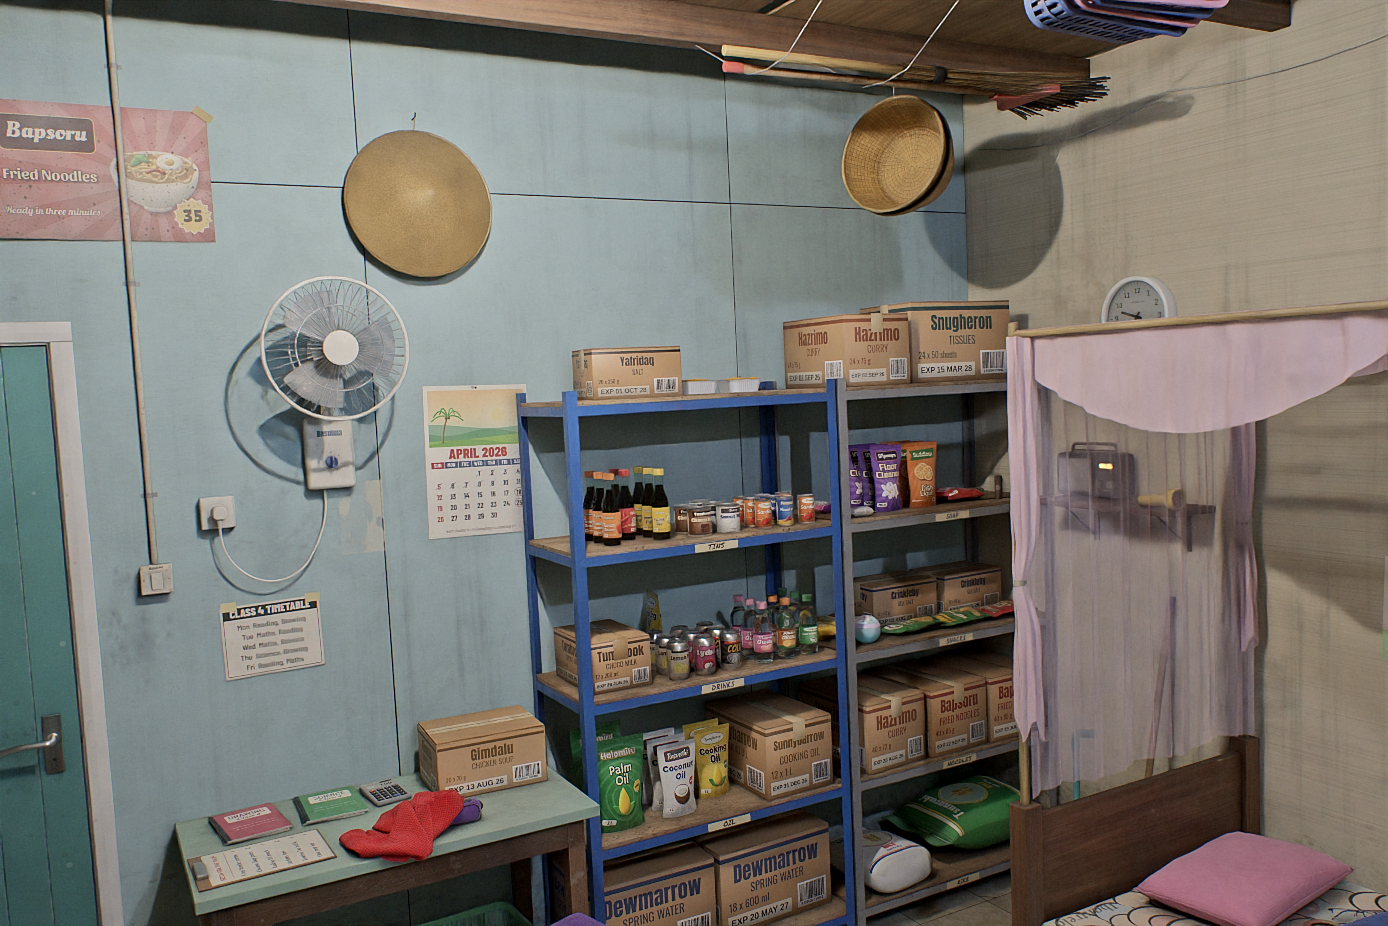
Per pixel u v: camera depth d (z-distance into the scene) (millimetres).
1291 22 3098
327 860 2711
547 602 3510
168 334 2957
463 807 2890
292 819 2987
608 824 3272
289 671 3143
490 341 3383
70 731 2888
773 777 3467
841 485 3528
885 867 3680
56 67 2809
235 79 3010
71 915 2907
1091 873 3033
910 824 4045
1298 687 3233
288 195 3087
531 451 3462
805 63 2777
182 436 2984
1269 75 3166
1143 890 2963
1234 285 3311
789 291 3896
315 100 3111
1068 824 2982
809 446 3966
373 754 3267
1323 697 3169
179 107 2947
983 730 3890
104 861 2926
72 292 2846
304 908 2661
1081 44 3537
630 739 3317
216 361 3017
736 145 3767
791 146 3873
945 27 3296
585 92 3498
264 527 3094
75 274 2847
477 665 3408
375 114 3192
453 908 3404
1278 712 3294
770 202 3842
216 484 3030
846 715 3577
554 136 3455
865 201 3433
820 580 4015
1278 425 3224
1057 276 3898
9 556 2806
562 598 3534
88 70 2843
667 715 3735
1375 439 2986
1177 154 3445
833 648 3642
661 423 3677
